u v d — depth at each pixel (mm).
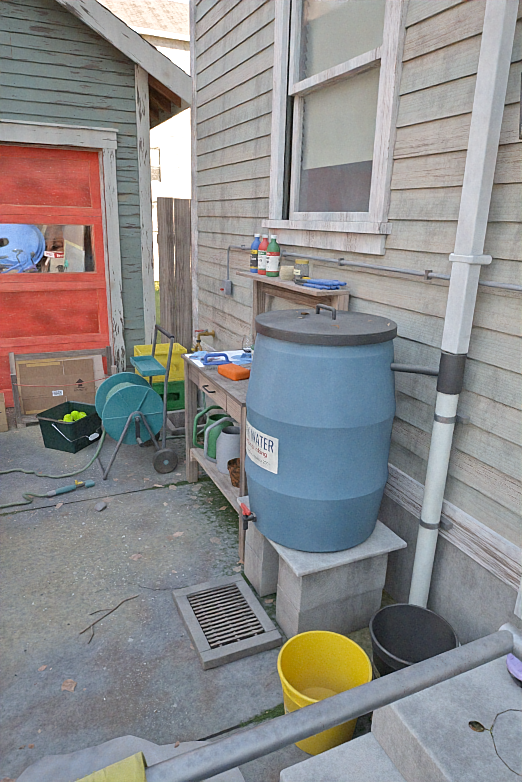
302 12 3074
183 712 1828
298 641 1827
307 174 3381
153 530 2895
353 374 1819
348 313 2122
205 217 4245
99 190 4418
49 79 3952
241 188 3536
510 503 1784
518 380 1712
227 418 2987
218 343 4267
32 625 2196
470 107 1759
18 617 2237
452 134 1847
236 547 2766
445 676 488
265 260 2990
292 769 1462
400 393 2264
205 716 1816
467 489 1966
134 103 4234
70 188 4334
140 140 4306
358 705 450
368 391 1856
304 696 1591
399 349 2232
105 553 2684
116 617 2256
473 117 1622
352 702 450
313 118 2862
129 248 4550
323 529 1987
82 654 2059
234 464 2931
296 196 3024
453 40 1790
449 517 2033
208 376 2767
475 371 1870
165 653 2077
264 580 2378
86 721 1783
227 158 3693
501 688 1520
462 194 1694
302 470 1912
